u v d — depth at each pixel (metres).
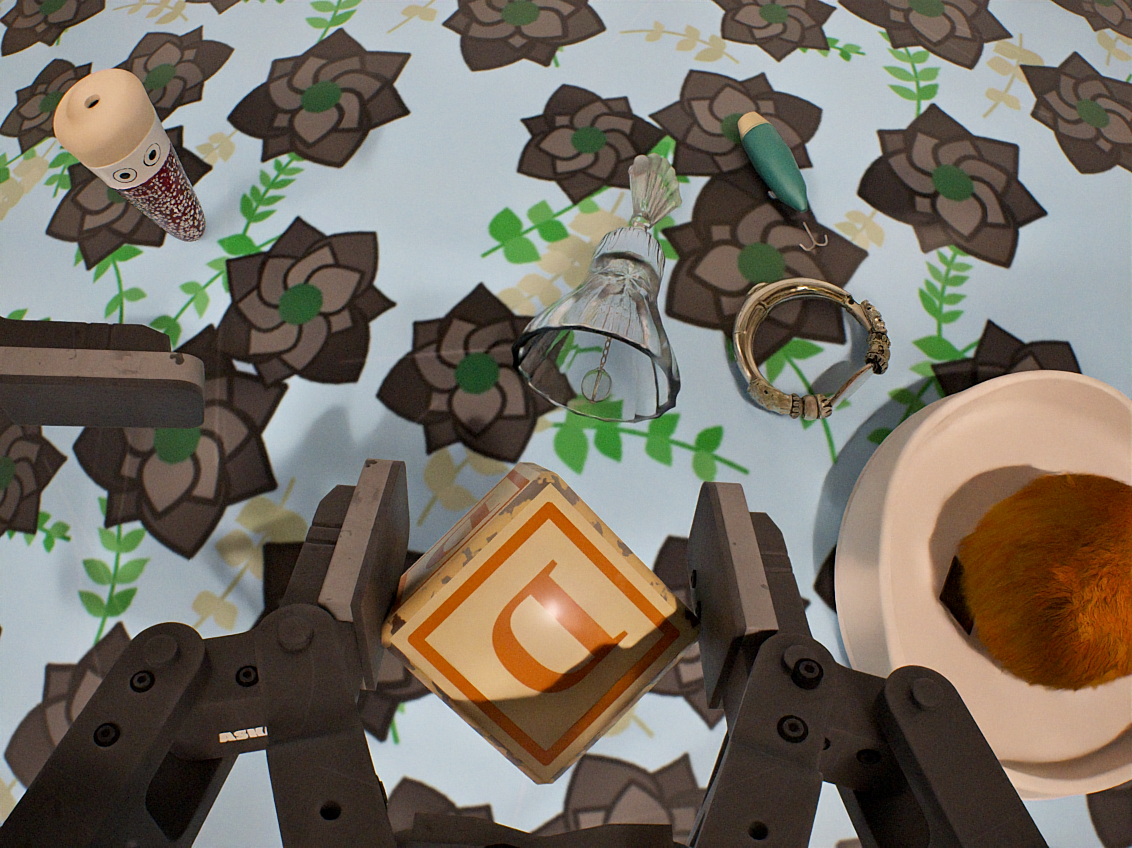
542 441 0.358
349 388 0.367
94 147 0.291
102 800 0.075
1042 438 0.343
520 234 0.398
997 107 0.436
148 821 0.082
